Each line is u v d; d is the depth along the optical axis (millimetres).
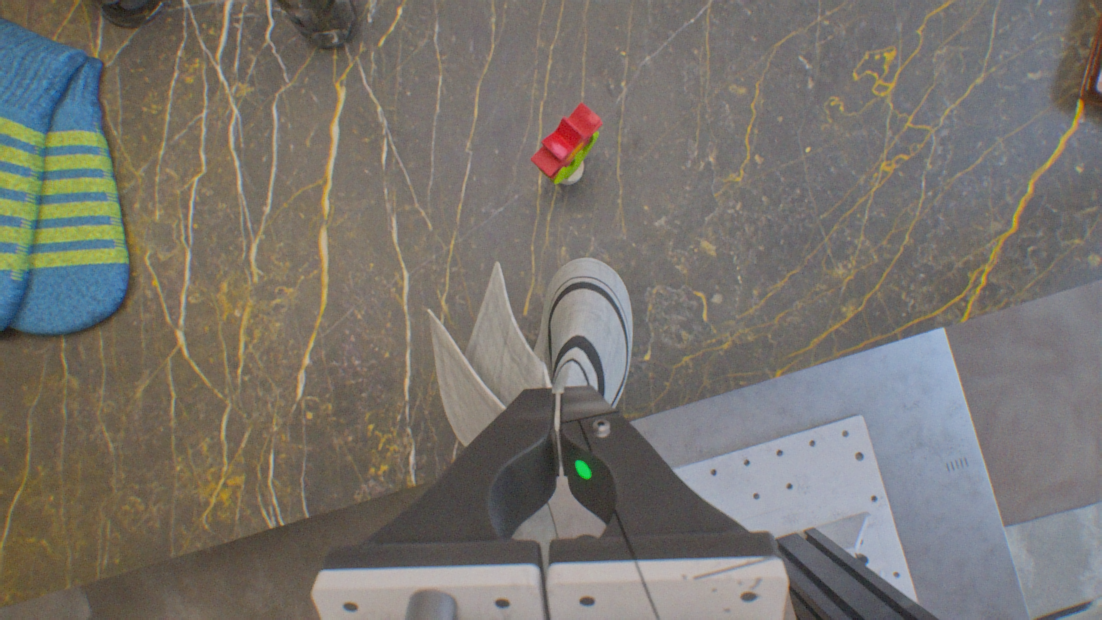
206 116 453
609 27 456
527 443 173
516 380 228
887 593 526
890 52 457
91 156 433
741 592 122
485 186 452
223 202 451
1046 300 1179
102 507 444
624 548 128
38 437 445
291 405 447
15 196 410
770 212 453
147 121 452
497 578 125
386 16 456
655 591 123
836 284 451
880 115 455
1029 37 458
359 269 450
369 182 452
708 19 457
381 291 450
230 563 1163
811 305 451
